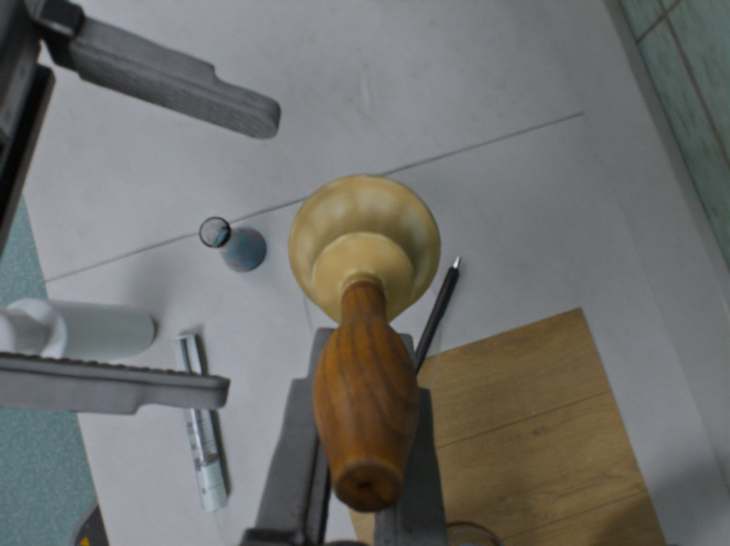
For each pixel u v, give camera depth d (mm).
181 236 380
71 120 392
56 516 1220
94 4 403
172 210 382
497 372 363
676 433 359
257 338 370
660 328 368
